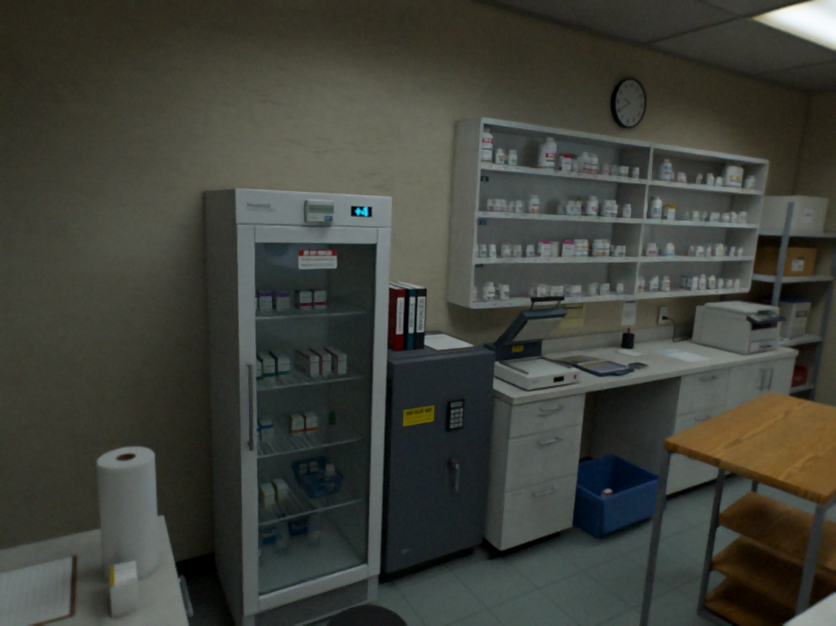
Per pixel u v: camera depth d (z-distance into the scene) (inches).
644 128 143.41
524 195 127.66
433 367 98.35
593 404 152.91
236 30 91.57
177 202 91.80
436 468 102.82
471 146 110.72
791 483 67.62
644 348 148.83
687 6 111.20
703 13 114.55
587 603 101.78
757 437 81.94
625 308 152.13
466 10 111.89
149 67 86.38
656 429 136.39
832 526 96.26
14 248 81.99
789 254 162.74
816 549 66.07
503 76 119.11
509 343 116.09
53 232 84.03
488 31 115.29
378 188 109.31
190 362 97.44
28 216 82.14
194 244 94.28
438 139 114.00
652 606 101.70
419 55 108.57
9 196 80.59
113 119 85.25
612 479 141.21
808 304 176.13
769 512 100.09
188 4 87.48
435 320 121.71
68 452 90.42
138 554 49.01
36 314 84.83
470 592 103.43
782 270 158.10
